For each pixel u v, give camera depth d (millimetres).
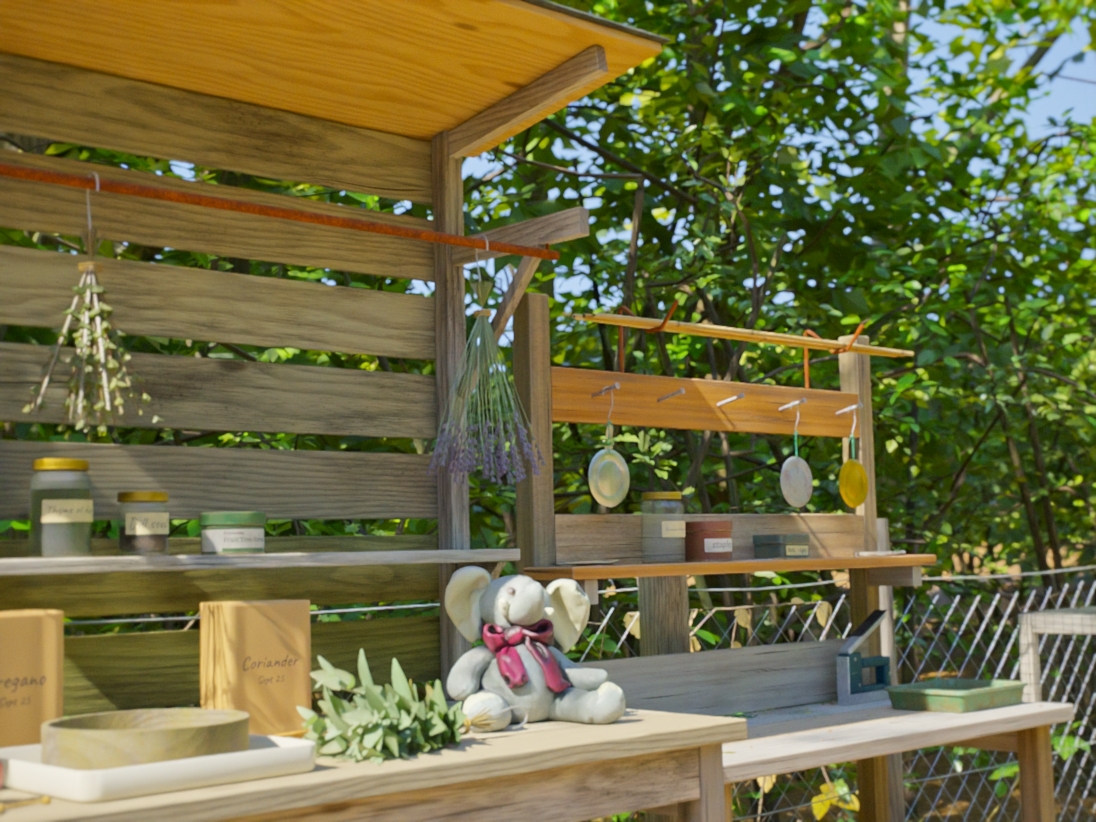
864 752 2360
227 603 1905
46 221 1973
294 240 2232
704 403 2764
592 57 2167
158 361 2065
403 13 2003
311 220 1949
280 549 2171
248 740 1598
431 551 2168
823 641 2942
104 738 1487
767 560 2667
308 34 2026
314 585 2205
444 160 2396
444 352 2374
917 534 5629
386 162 2360
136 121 2073
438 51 2126
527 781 1744
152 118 2090
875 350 2989
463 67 2187
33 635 1660
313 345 2239
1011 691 2794
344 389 2270
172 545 2056
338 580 2234
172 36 1982
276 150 2224
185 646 2057
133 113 2071
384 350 2327
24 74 1970
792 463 2864
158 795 1456
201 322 2115
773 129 8066
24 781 1490
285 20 1980
